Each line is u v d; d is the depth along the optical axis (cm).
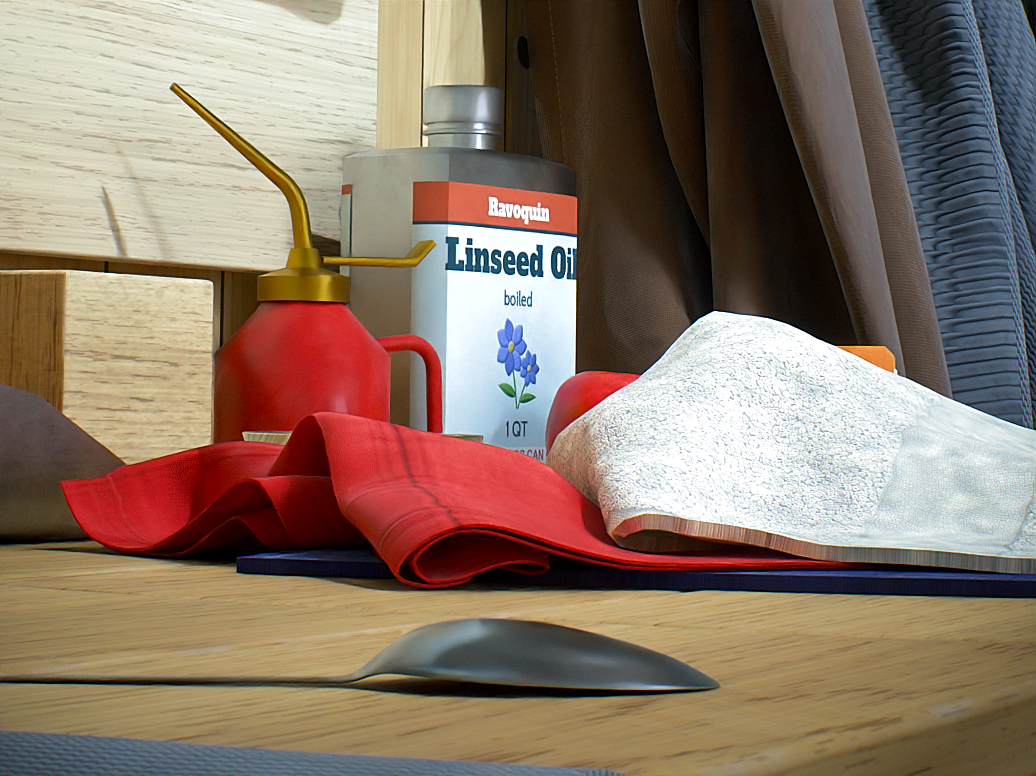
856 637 55.1
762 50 145.7
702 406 77.9
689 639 54.4
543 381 129.6
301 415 113.3
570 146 148.5
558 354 130.8
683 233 144.3
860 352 119.8
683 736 38.8
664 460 74.9
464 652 43.9
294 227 117.3
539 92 149.9
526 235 128.8
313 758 30.9
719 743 38.0
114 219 116.6
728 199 141.5
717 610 61.9
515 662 43.7
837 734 39.3
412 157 124.8
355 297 125.9
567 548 67.6
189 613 59.0
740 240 141.1
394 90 143.6
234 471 82.0
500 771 30.1
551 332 130.3
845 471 76.1
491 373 126.0
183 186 121.0
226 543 78.4
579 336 145.2
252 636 53.8
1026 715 45.9
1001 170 162.9
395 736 38.4
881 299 139.5
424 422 123.3
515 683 43.6
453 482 73.4
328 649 51.4
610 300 143.2
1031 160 168.7
